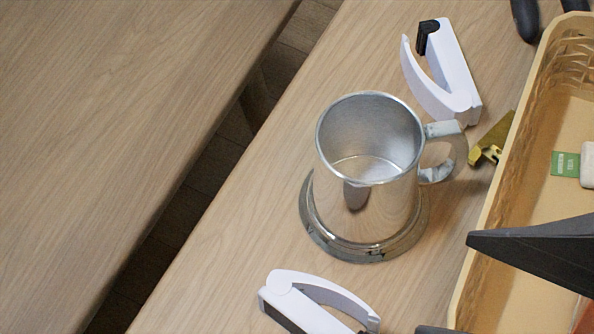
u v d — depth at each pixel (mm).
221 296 953
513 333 931
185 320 944
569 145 1013
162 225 1772
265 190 999
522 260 558
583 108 1030
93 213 1314
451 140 906
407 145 945
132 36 1429
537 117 1009
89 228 1306
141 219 1310
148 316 946
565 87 1033
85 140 1360
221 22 1437
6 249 1295
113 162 1345
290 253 971
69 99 1387
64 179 1336
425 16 1083
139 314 947
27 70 1407
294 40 1930
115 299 1716
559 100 1034
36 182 1334
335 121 924
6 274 1280
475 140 1020
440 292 952
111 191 1327
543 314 939
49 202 1322
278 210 990
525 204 986
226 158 1826
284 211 989
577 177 995
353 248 956
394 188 885
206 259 969
